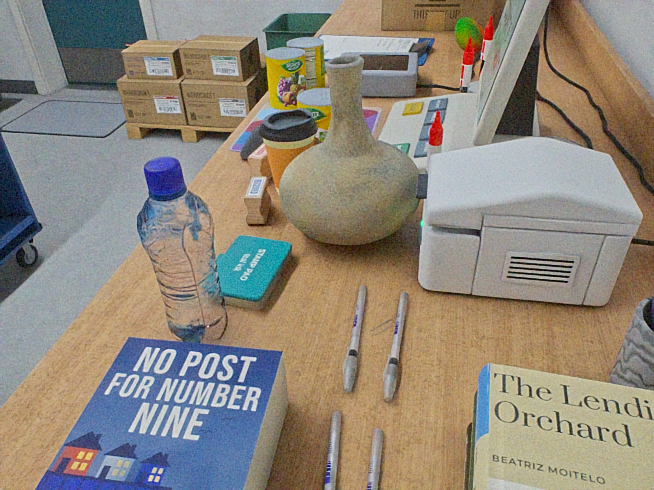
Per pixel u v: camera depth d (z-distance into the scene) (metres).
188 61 2.898
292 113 0.746
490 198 0.515
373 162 0.613
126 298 0.611
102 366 0.529
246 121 1.017
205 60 2.864
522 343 0.529
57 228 2.414
